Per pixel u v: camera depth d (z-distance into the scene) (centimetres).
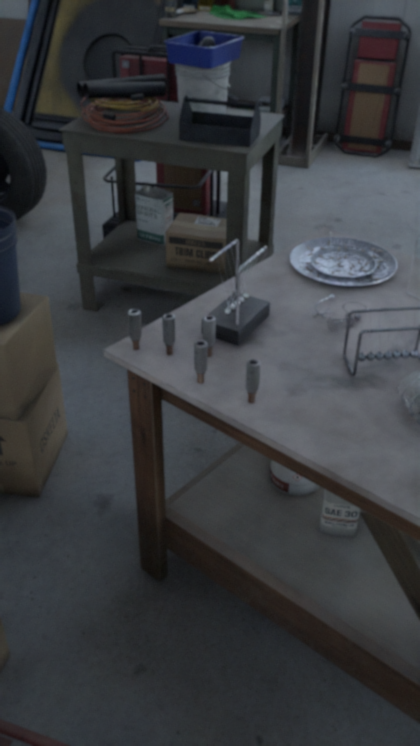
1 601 222.1
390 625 189.7
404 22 510.1
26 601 222.1
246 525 217.4
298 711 194.5
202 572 215.8
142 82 316.6
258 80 571.5
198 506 223.5
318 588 199.0
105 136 306.3
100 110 329.3
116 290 379.2
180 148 299.0
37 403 246.9
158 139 302.3
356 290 216.3
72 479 265.3
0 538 242.3
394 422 166.4
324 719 192.8
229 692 198.7
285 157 528.0
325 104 564.3
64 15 557.6
